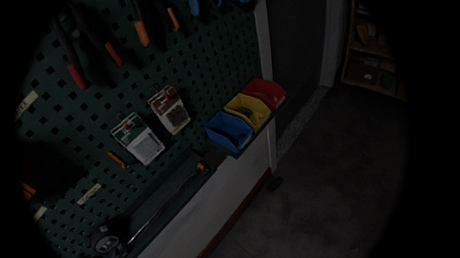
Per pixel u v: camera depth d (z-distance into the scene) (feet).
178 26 0.963
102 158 1.064
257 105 1.667
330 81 4.939
